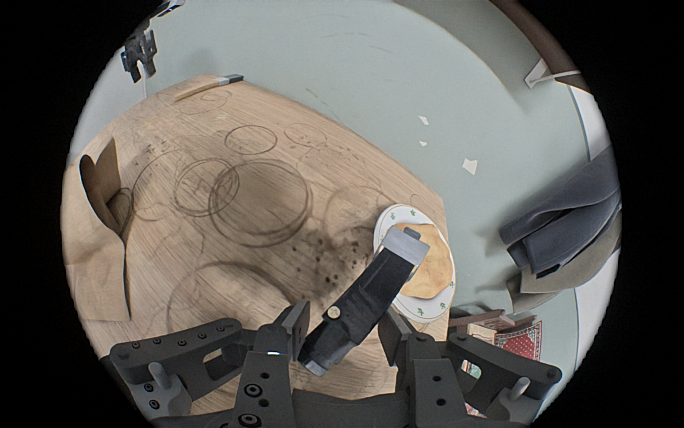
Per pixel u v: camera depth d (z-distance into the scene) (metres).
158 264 0.073
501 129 0.186
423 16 0.094
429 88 0.206
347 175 0.230
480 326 0.692
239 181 0.150
